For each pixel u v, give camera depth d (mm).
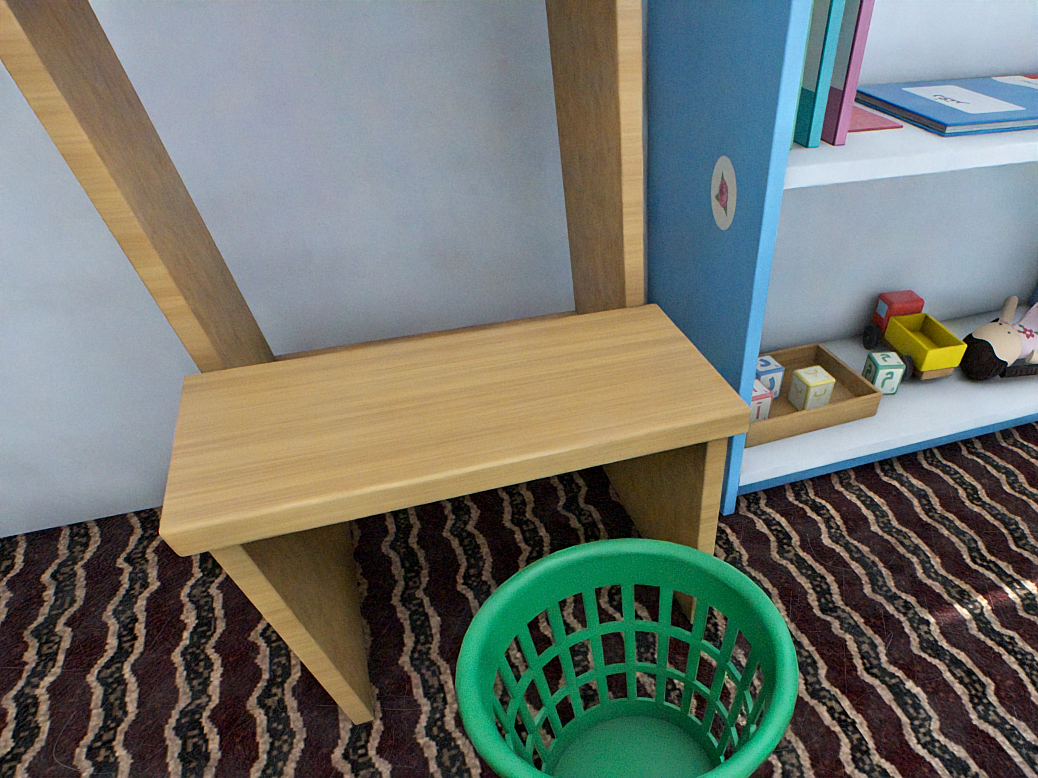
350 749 508
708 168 510
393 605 609
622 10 364
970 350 767
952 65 645
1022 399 771
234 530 335
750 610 358
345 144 523
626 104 399
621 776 491
